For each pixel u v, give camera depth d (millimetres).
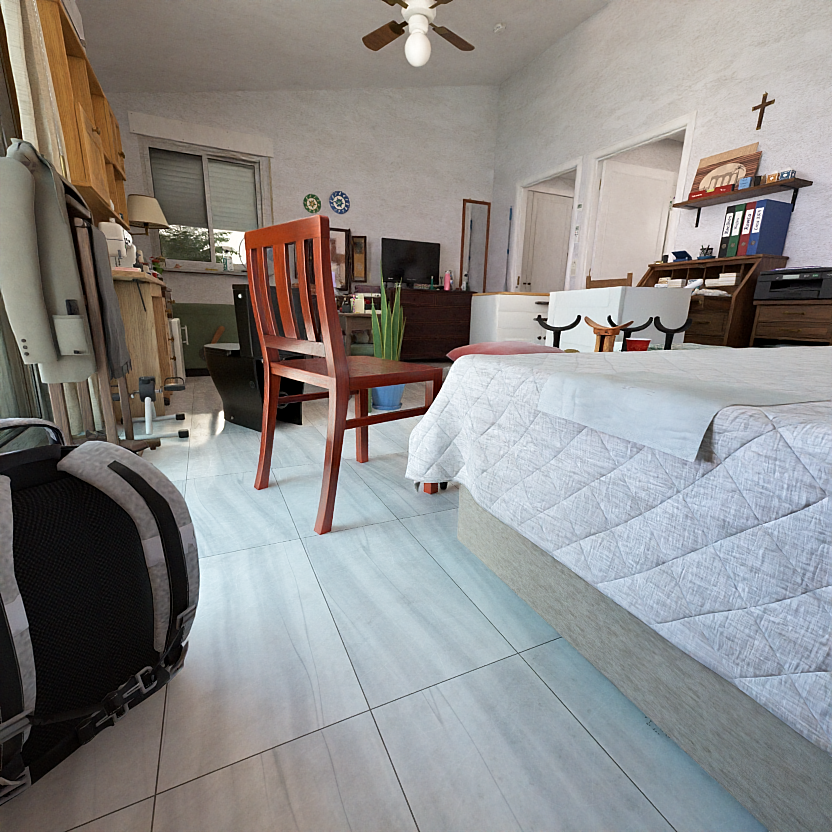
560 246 6333
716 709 559
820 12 2721
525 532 824
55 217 1381
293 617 941
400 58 4257
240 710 727
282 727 700
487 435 912
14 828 570
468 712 733
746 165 3073
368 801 601
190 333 3825
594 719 729
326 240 1117
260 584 1048
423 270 5262
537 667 828
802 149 2827
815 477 430
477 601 1007
